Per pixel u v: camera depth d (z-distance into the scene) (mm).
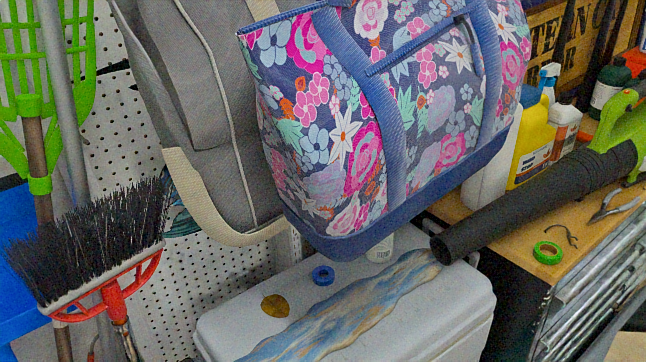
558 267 1140
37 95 692
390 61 626
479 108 747
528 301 1212
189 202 762
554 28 1588
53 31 660
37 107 684
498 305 1300
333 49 596
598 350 1502
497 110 790
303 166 593
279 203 859
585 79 1657
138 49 644
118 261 815
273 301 1153
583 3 1650
